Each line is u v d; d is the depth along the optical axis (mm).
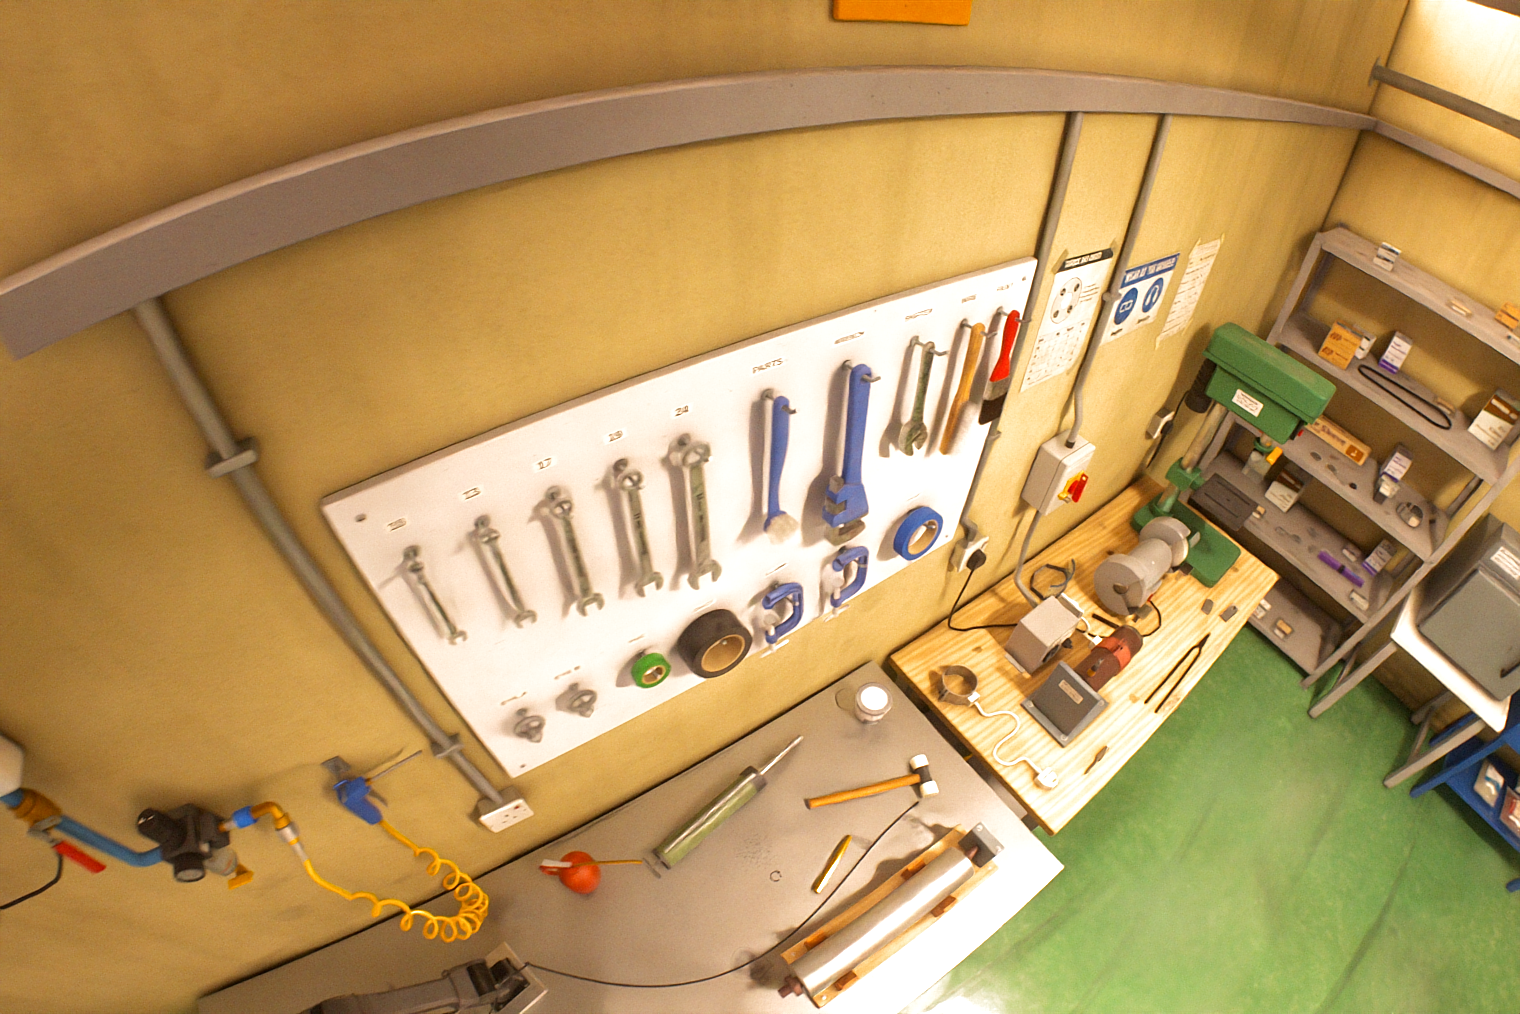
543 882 1253
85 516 421
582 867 1206
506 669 859
